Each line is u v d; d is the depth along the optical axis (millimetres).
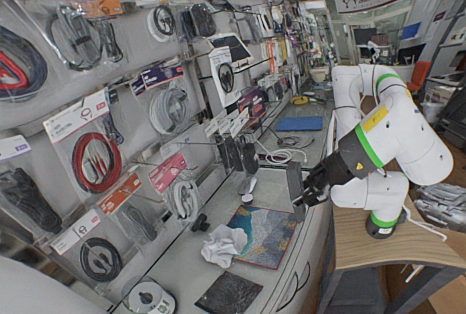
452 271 490
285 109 1570
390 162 2109
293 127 1237
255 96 912
